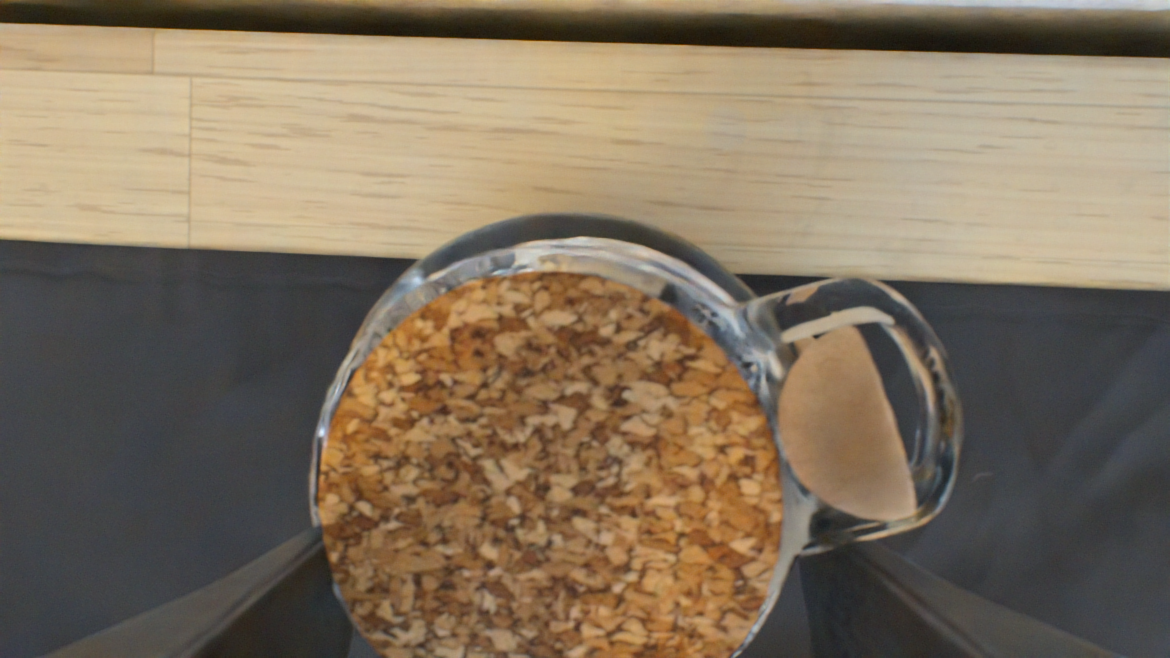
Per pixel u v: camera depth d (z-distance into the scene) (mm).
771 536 117
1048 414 217
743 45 270
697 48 218
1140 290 213
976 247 216
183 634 90
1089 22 230
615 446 118
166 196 229
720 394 117
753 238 220
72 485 234
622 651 119
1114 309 214
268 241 228
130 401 232
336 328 227
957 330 217
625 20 247
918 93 215
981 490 219
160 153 228
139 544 234
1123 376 215
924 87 215
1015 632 91
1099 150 213
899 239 217
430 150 223
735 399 116
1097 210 214
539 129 221
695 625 118
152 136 228
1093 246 214
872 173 217
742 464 117
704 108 218
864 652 117
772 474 116
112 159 229
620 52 219
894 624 106
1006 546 219
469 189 223
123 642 88
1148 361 214
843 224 218
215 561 233
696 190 220
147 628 92
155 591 235
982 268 216
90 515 235
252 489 231
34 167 231
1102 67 212
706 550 118
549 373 119
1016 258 216
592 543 119
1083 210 214
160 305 230
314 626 122
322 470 123
